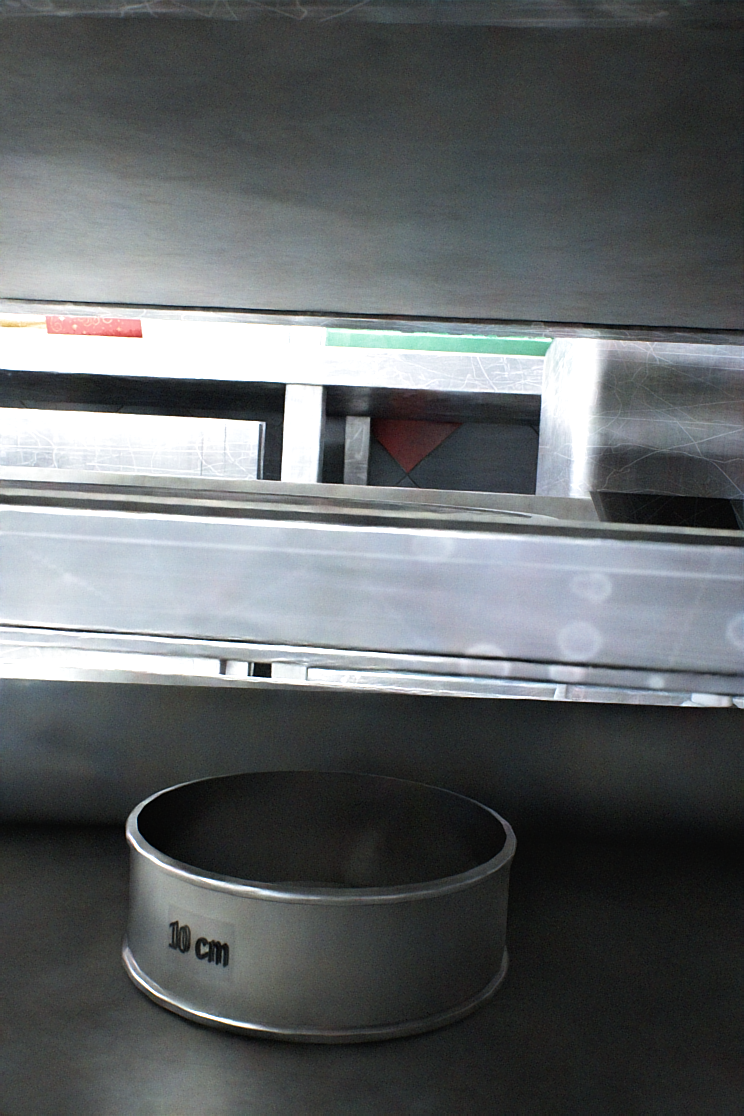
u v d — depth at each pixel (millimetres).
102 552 162
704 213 317
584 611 157
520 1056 248
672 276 412
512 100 232
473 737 379
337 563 159
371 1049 247
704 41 197
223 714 376
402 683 1215
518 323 542
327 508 174
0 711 369
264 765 370
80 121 263
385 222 350
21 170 311
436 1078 237
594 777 378
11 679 386
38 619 164
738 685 156
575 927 322
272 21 198
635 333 545
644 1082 240
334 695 391
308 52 212
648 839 390
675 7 177
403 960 252
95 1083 228
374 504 444
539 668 158
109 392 1528
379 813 343
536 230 350
